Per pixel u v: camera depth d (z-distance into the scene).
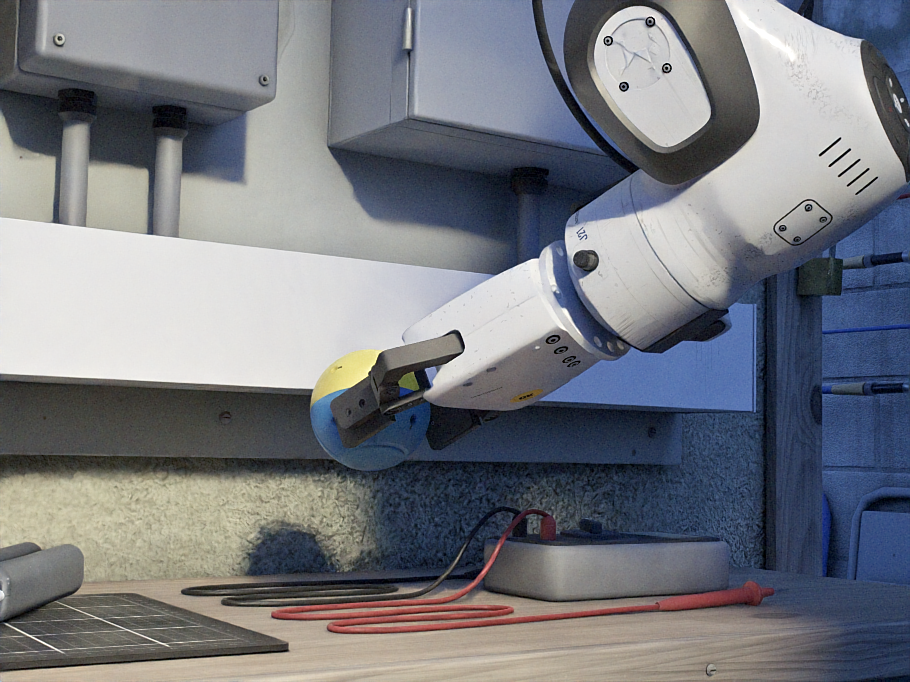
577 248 0.698
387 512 1.100
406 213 1.103
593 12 0.646
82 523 0.954
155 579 0.972
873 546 2.664
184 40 0.888
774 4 0.646
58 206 0.934
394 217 1.096
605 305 0.691
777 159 0.631
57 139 0.937
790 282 1.369
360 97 1.022
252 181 1.023
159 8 0.879
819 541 1.374
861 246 2.779
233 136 1.015
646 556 0.927
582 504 1.221
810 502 1.369
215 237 1.002
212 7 0.901
